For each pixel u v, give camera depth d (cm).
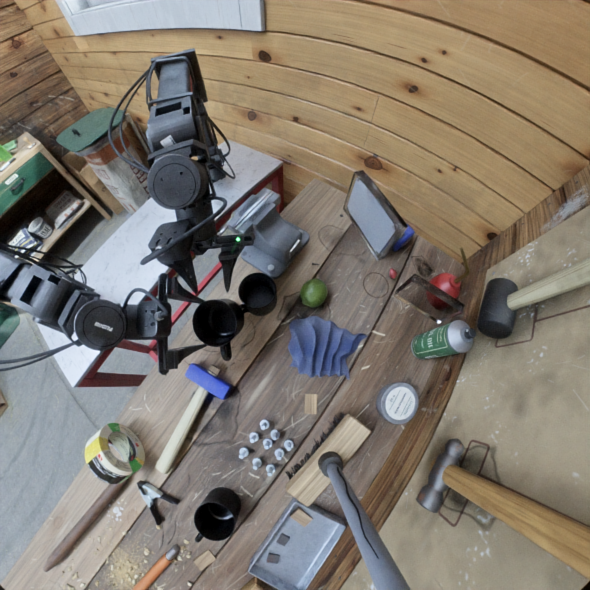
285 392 47.9
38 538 29.1
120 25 52.6
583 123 22.3
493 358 30.4
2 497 84.2
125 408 44.2
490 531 14.3
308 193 69.7
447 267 61.0
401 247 63.0
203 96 36.7
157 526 33.9
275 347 51.7
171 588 28.7
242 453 39.4
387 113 45.1
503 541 12.7
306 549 33.7
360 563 24.1
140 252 61.1
